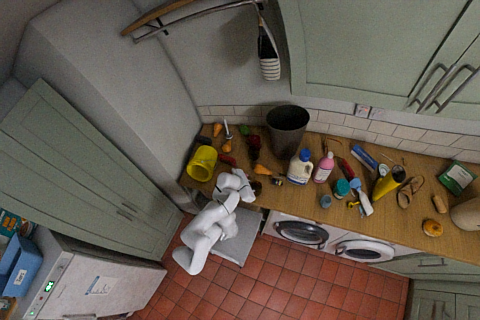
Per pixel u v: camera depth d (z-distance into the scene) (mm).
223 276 1282
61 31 525
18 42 548
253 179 853
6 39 420
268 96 750
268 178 789
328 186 495
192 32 708
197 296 1317
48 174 798
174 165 1169
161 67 918
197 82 1014
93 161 961
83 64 621
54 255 794
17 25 394
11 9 274
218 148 1128
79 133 874
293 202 626
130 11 695
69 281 830
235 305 1045
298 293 711
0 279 785
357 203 307
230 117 1094
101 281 993
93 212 1024
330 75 242
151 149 978
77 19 547
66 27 532
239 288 1119
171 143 1100
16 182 709
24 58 691
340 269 499
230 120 1119
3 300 981
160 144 1025
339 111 416
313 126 634
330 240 554
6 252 874
